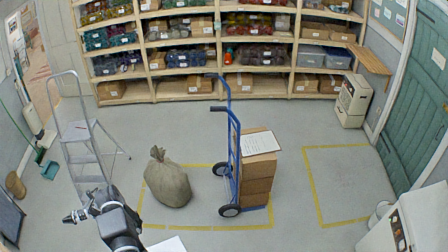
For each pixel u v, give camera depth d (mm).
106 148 2699
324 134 2762
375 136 2493
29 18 7587
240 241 1900
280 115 3024
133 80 3573
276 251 1812
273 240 1889
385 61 2149
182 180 1974
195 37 2665
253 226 1997
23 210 1952
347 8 2513
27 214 1926
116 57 3064
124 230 721
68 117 3175
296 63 2985
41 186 2246
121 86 3234
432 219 947
